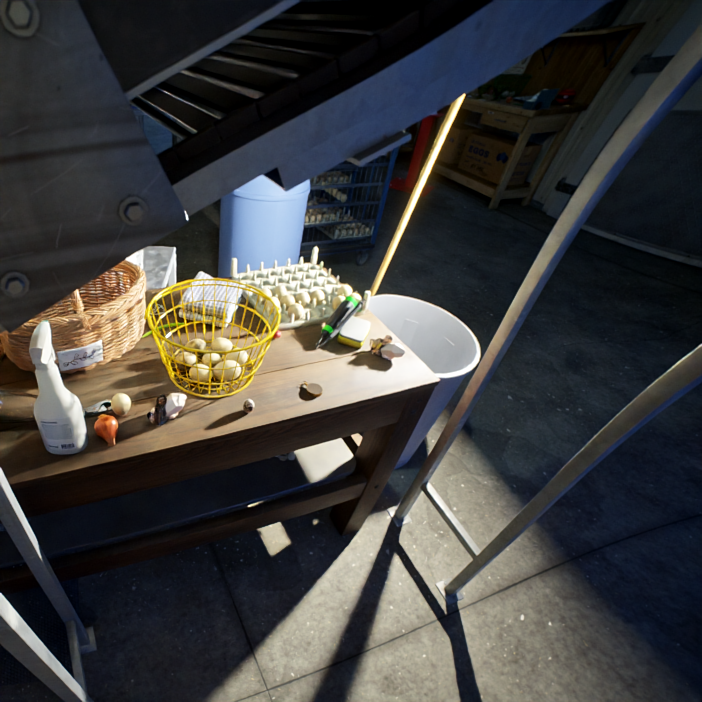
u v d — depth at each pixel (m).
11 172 0.211
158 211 0.248
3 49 0.174
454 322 1.621
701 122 2.977
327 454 1.428
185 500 1.320
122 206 0.239
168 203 0.246
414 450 1.764
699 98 2.976
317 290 1.290
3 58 0.177
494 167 4.004
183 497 1.327
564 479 0.952
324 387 1.083
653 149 3.173
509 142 3.874
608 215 3.469
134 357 1.180
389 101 0.240
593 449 0.876
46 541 1.227
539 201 4.069
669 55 3.062
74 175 0.221
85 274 0.262
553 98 3.447
